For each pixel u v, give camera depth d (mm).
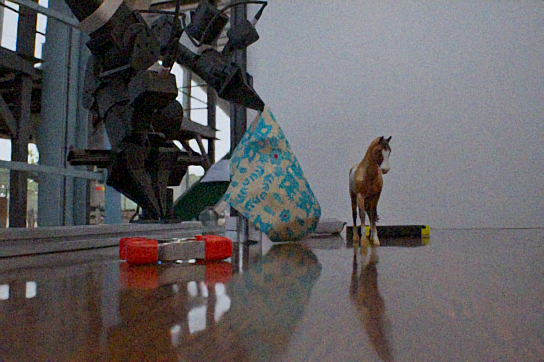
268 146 787
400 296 281
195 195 7102
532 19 1185
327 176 1322
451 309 240
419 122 1257
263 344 183
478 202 1198
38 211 4975
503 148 1188
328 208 1315
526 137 1173
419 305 253
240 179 770
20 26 4733
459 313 229
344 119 1319
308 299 278
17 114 4660
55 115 4994
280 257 534
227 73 811
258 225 743
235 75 804
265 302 270
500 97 1199
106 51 609
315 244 735
